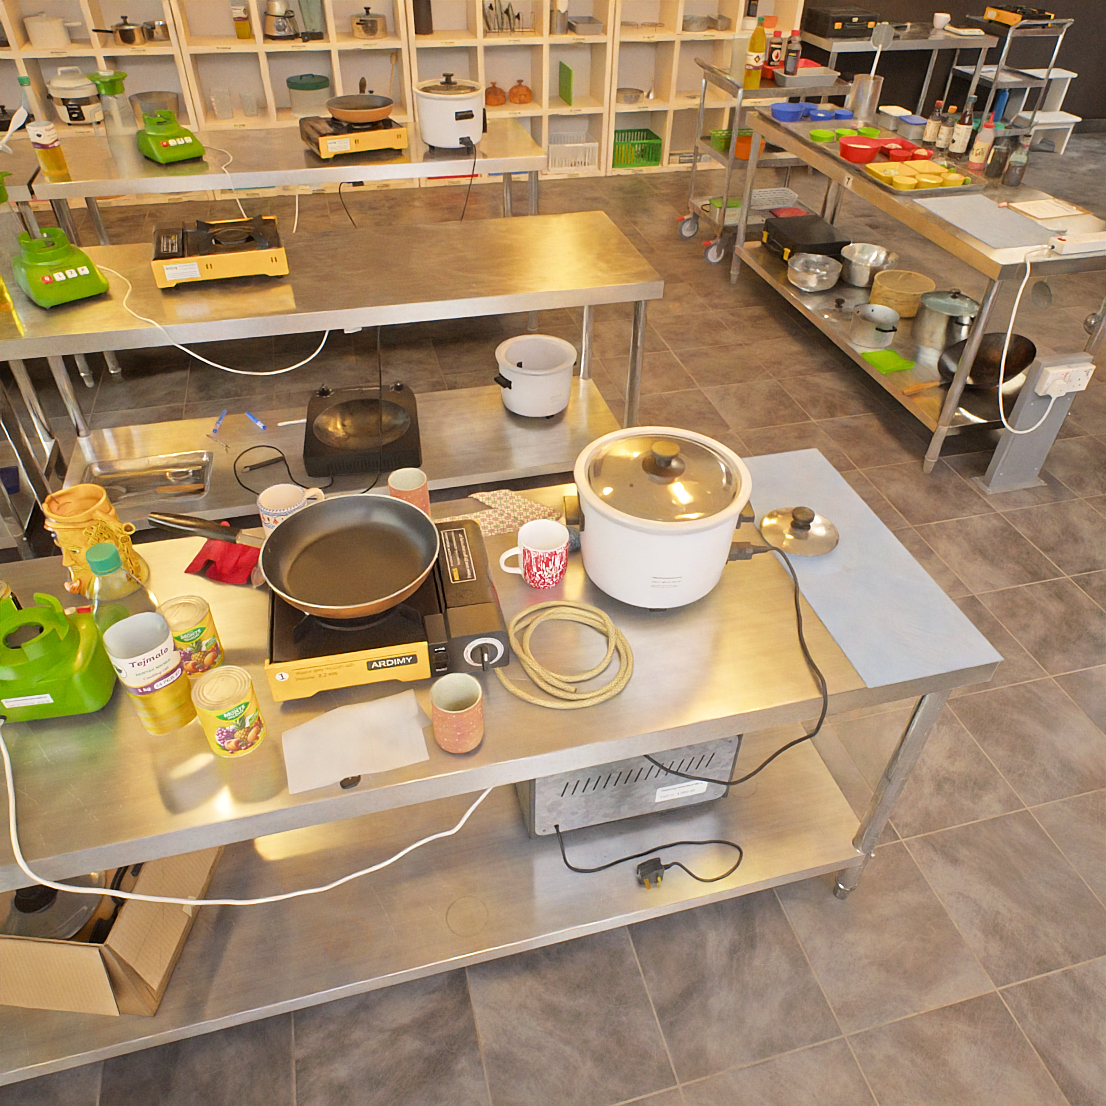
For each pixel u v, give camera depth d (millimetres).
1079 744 2200
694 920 1822
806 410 3447
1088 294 4393
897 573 1482
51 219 4887
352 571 1285
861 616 1399
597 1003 1689
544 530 1444
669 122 5608
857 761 2144
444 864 1694
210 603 1391
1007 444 2938
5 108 4897
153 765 1151
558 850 1722
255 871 1674
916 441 3288
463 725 1128
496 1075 1588
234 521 2823
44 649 1140
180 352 3706
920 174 3117
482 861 1700
